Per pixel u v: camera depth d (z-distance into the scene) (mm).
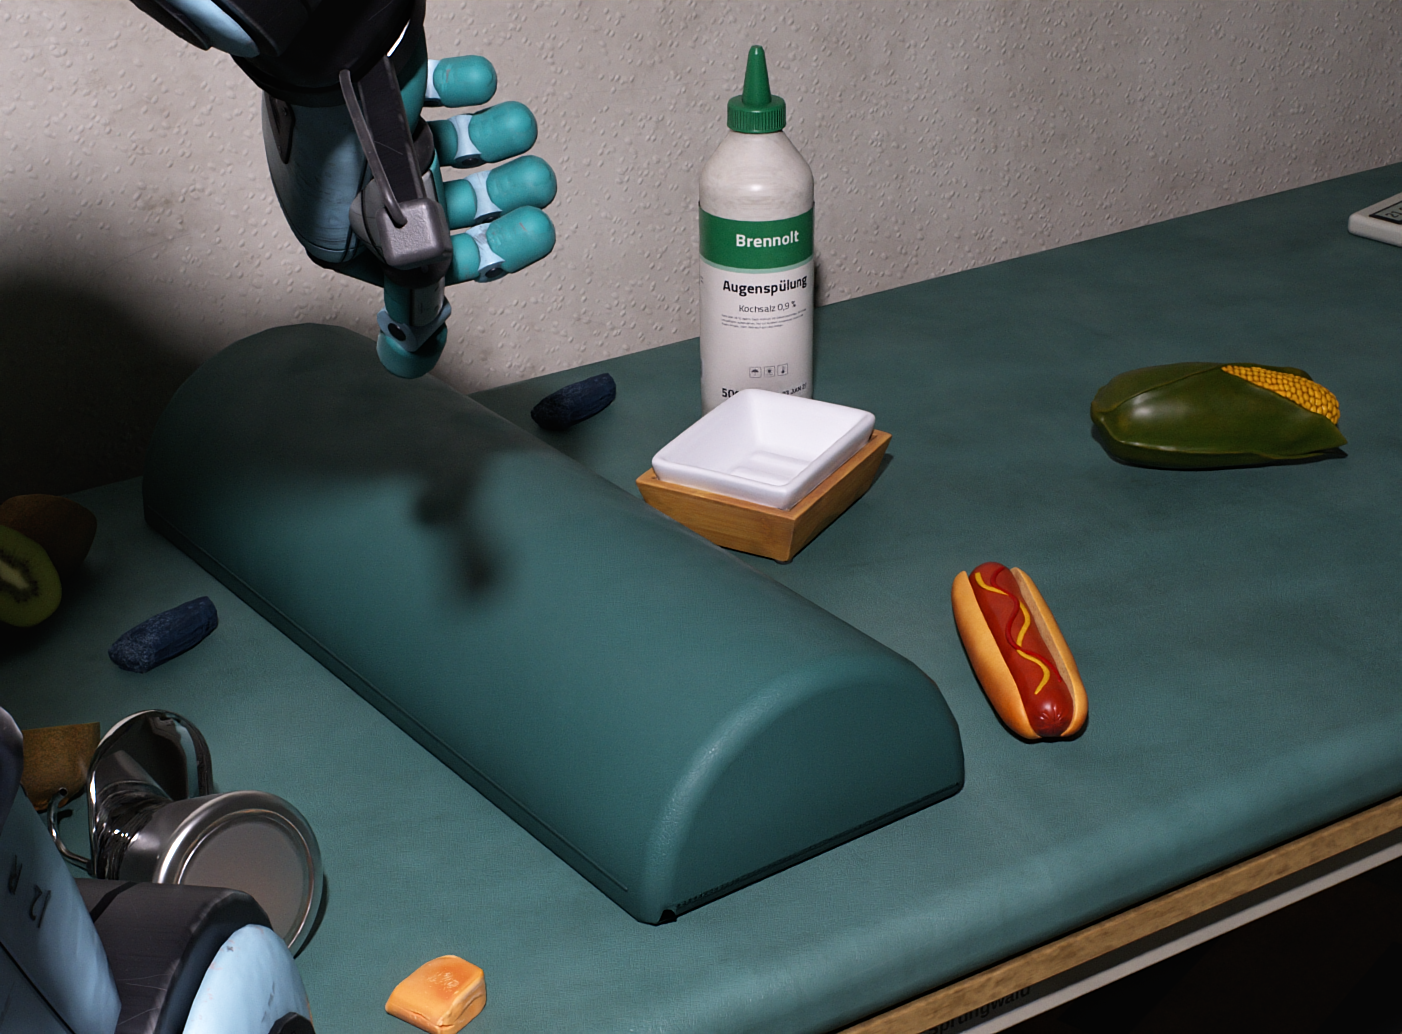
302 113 815
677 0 1593
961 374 1571
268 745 1177
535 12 1540
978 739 1175
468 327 1598
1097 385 1553
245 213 1483
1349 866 1236
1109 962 1159
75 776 1116
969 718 1192
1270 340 1616
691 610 1091
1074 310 1668
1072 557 1343
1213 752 1162
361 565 1210
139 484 1438
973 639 1210
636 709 1055
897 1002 1056
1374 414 1508
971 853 1089
